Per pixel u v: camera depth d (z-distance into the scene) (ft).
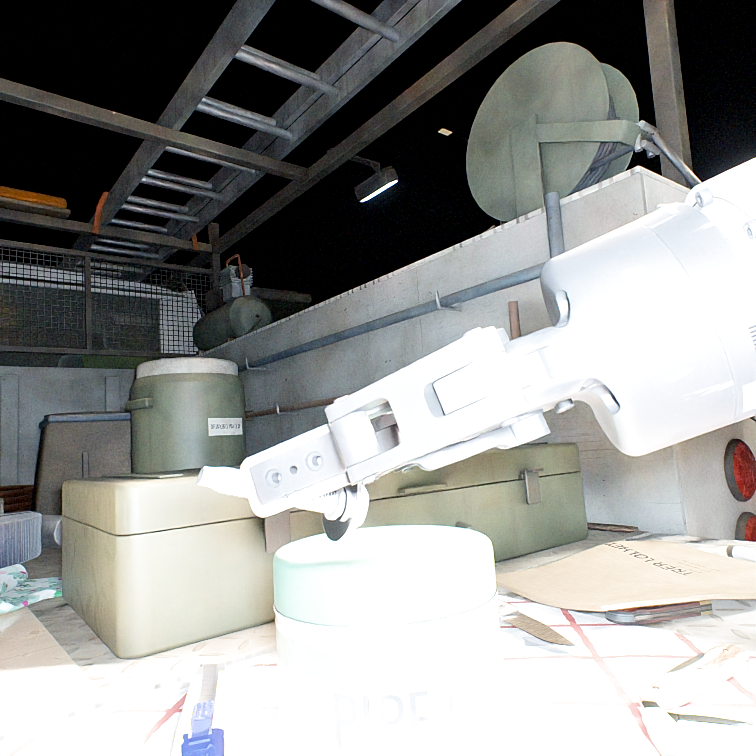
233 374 5.261
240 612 1.821
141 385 4.923
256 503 0.671
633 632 1.576
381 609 0.767
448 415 0.503
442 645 0.776
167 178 8.268
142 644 1.646
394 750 0.747
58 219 8.582
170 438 4.793
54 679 1.536
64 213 8.474
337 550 0.899
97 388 8.729
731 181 0.574
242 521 1.862
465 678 0.787
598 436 3.303
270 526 1.871
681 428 0.583
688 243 0.553
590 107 3.788
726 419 0.586
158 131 6.334
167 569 1.709
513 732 1.091
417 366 0.518
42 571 3.123
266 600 1.876
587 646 1.488
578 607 1.697
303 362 5.881
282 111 6.963
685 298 0.537
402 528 1.077
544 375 0.569
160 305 9.795
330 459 0.625
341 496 0.750
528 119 4.092
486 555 0.864
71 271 9.061
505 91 4.342
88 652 1.744
